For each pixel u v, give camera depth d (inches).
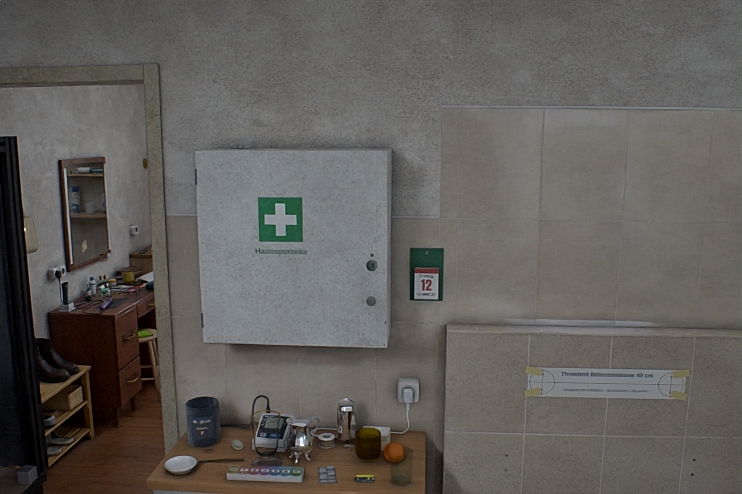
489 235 80.65
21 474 67.94
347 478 73.68
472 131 78.70
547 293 81.26
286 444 77.10
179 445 81.23
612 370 79.33
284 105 80.08
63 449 142.75
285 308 76.33
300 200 74.01
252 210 74.68
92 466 141.40
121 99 192.97
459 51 77.26
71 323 155.89
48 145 155.28
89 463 142.69
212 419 80.90
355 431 82.25
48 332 156.53
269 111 80.36
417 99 78.62
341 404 81.97
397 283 82.65
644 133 77.02
